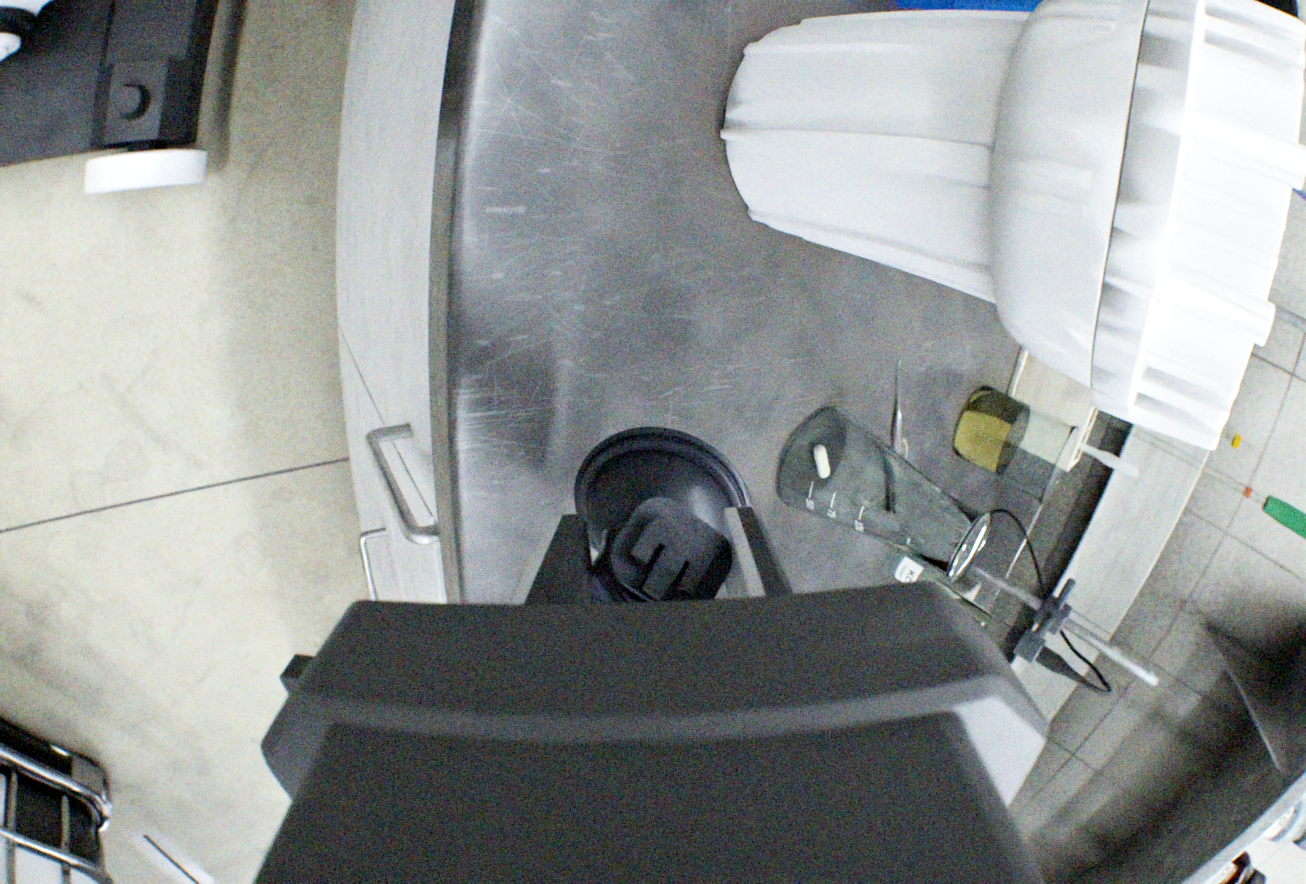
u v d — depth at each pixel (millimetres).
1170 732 495
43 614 610
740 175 193
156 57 389
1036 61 90
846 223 173
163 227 612
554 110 148
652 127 170
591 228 174
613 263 185
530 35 131
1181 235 101
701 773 53
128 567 743
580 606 78
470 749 55
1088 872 564
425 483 397
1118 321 98
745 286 228
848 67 142
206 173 626
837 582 422
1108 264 93
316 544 1023
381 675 63
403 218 353
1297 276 334
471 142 138
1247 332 91
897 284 301
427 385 345
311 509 989
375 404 549
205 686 928
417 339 352
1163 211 77
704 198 196
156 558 783
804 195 176
